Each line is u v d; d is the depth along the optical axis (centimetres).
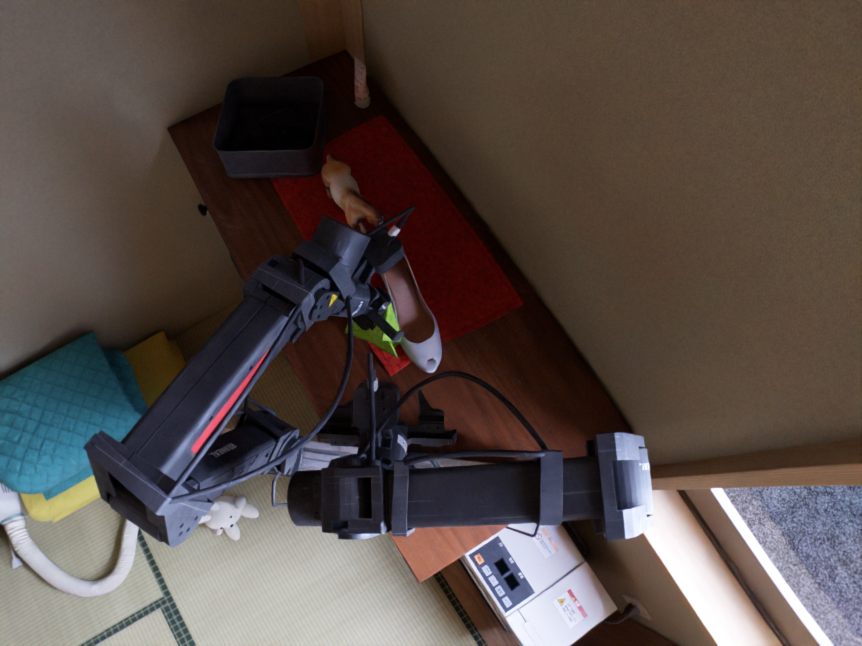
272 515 168.1
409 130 106.4
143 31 84.0
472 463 81.9
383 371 89.3
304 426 178.6
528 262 93.0
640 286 66.3
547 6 52.8
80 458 133.4
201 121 105.4
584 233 71.8
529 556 128.5
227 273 171.8
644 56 45.4
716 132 42.9
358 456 51.2
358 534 43.9
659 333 67.6
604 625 158.5
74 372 136.7
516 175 80.1
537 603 124.6
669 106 46.1
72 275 126.7
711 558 94.8
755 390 55.2
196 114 106.0
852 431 45.2
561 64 56.4
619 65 48.8
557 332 93.1
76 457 132.7
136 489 36.9
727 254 49.4
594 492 38.4
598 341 84.6
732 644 89.1
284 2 94.9
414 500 42.2
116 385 139.1
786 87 35.1
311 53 109.8
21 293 120.6
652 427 82.2
